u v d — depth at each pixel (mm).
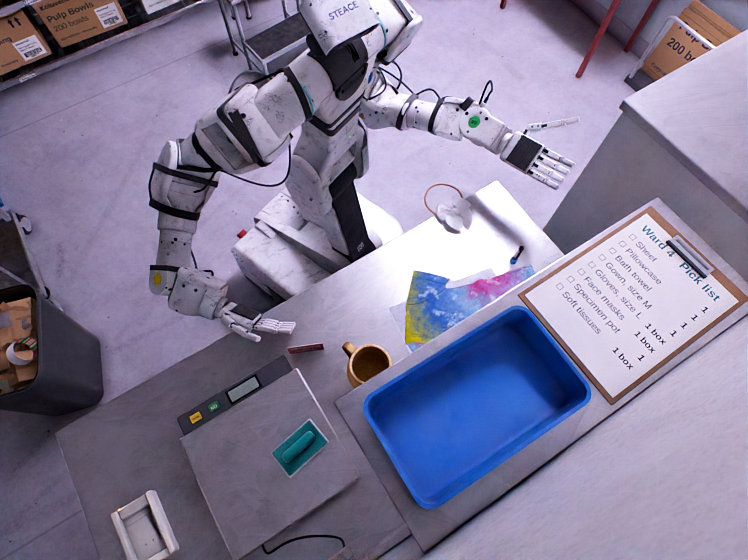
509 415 756
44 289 2076
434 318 1212
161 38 2898
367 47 1018
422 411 760
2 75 2794
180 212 1155
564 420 755
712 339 821
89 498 1058
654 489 365
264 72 2590
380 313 1222
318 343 1137
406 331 1200
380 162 2509
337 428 1111
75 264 2294
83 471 1081
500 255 1284
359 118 1309
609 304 828
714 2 2308
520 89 2698
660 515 317
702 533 263
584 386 719
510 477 723
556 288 841
